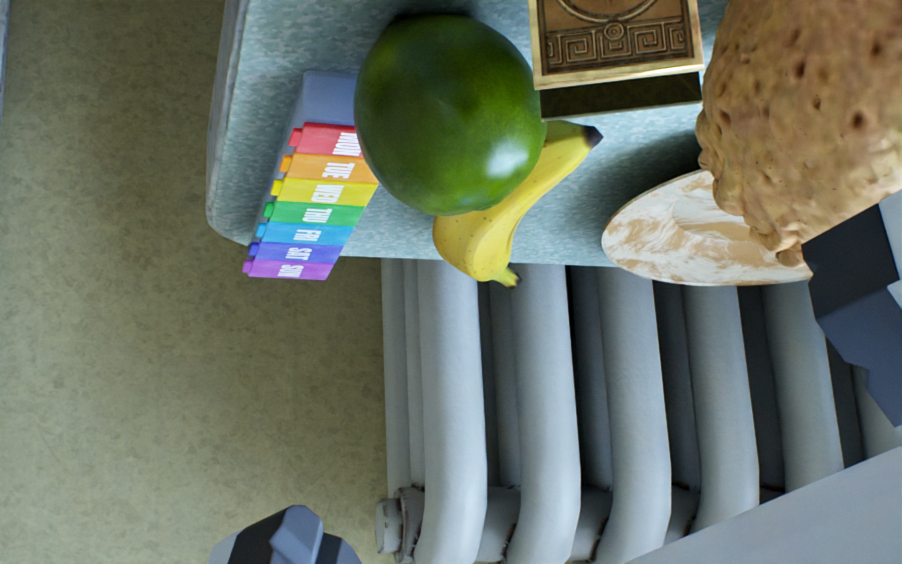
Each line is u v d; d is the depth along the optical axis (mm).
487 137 441
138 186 975
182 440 921
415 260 875
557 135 541
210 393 938
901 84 371
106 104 990
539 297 817
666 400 898
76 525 884
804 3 388
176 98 1007
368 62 458
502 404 863
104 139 981
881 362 133
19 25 993
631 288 835
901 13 375
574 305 907
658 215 645
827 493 100
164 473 910
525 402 802
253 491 922
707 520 822
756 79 400
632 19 330
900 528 92
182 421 926
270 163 593
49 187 957
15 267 931
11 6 997
